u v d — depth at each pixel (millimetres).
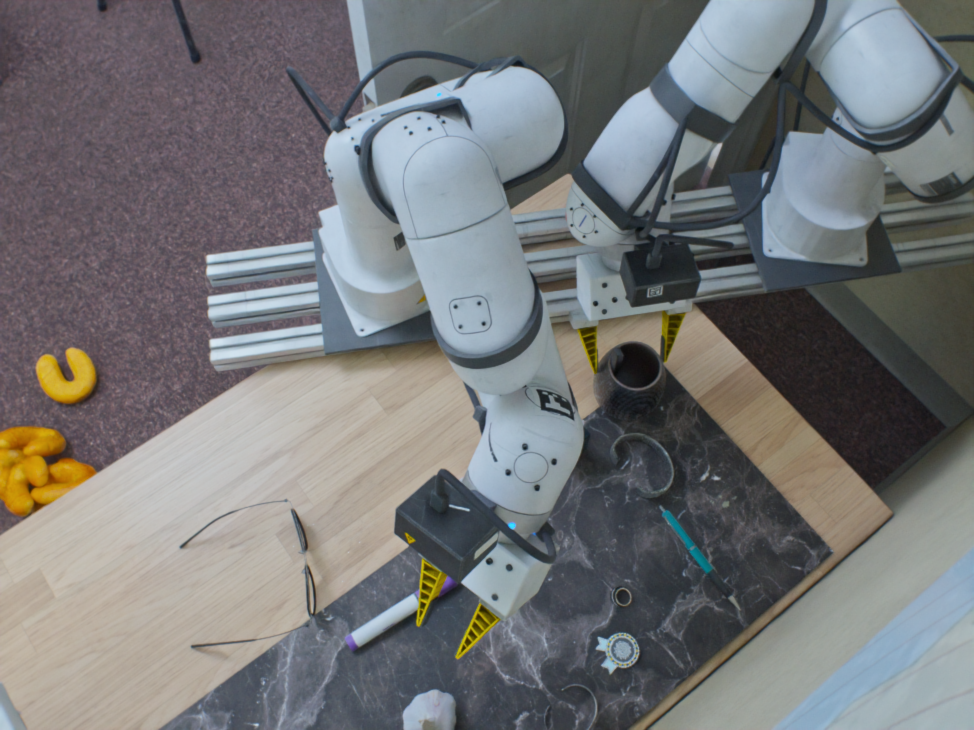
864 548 968
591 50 1476
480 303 639
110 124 2393
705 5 1625
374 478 1060
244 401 1099
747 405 1101
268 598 1003
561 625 990
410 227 632
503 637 984
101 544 1026
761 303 2186
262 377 1112
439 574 791
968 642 305
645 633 987
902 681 324
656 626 990
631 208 825
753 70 752
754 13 716
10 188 2308
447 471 633
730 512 1043
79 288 2190
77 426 2044
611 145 813
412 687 962
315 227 2266
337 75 2467
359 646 969
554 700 958
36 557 1019
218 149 2362
